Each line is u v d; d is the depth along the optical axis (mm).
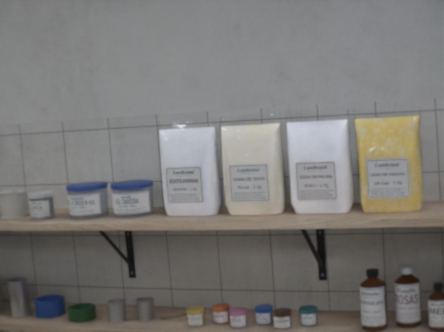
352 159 2160
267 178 2077
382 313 2003
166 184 2181
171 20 2297
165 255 2379
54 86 2451
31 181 2510
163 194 2201
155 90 2338
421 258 2125
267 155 2076
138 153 2372
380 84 2118
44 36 2444
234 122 2261
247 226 2023
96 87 2402
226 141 2117
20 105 2500
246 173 2094
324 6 2145
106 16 2365
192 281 2359
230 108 2267
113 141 2396
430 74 2070
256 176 2086
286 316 2083
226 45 2250
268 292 2283
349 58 2138
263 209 2097
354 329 2040
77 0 2392
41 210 2285
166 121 2330
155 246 2387
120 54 2363
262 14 2205
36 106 2481
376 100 2126
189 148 2151
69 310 2297
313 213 2057
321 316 2175
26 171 2512
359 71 2133
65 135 2449
